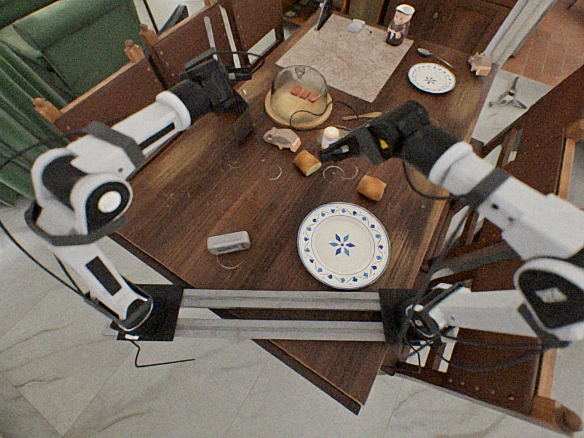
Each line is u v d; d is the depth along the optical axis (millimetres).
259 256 733
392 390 1226
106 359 1272
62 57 1663
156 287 645
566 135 727
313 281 702
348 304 637
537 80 2282
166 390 1217
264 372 1254
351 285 677
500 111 2098
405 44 1207
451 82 1062
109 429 1149
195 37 1016
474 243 835
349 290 693
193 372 1251
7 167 1441
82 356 1276
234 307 654
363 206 811
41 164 310
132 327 499
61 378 1234
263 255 734
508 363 323
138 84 880
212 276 706
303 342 634
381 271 693
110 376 1240
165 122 370
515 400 465
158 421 1163
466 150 305
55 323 1343
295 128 949
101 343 1303
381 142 363
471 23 1817
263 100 1025
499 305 346
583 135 705
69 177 304
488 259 1217
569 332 271
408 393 1222
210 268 716
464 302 415
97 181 301
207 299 640
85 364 1261
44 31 1513
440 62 1150
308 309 656
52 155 316
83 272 363
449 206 1152
